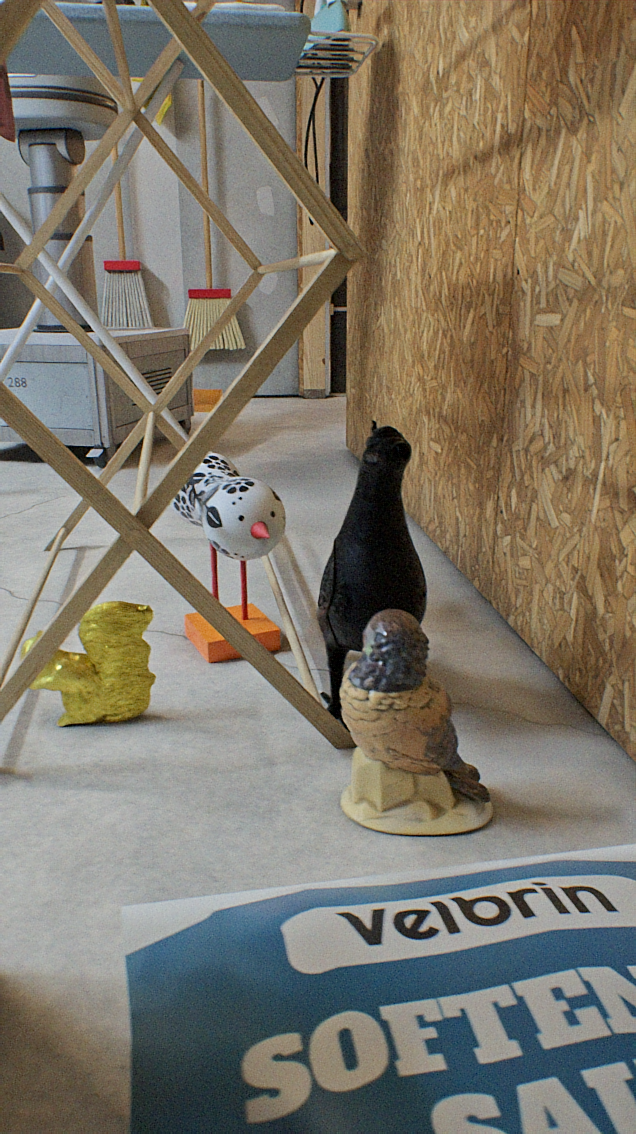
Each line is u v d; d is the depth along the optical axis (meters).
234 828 0.690
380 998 0.382
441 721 0.666
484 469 1.143
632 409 0.738
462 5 1.145
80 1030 0.503
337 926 0.433
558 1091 0.335
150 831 0.687
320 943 0.422
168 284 3.195
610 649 0.800
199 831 0.686
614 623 0.790
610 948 0.408
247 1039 0.375
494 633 1.078
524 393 0.987
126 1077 0.473
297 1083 0.349
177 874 0.636
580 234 0.823
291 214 3.177
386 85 1.615
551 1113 0.327
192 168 3.079
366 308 1.913
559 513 0.903
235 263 3.205
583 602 0.854
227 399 0.697
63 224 2.093
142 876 0.634
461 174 1.183
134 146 1.606
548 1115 0.326
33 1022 0.508
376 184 1.746
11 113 1.135
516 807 0.717
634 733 0.761
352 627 0.800
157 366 2.247
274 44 1.476
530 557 0.991
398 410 1.640
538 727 0.847
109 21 0.816
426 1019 0.370
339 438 2.476
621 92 0.732
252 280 1.338
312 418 2.857
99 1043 0.494
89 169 1.248
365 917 0.440
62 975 0.543
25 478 1.964
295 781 0.756
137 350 2.119
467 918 0.436
